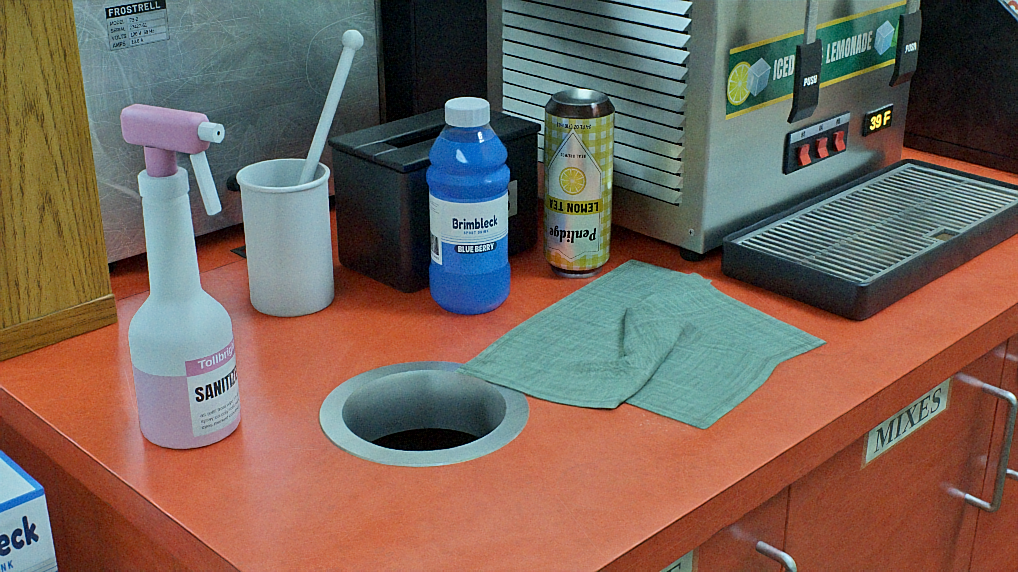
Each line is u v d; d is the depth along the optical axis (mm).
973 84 1717
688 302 1338
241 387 1187
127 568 1147
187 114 994
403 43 1685
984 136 1727
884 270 1332
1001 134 1709
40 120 1196
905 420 1284
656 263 1445
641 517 995
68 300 1269
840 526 1250
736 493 1047
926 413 1315
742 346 1235
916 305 1342
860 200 1524
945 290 1376
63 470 1192
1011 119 1693
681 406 1148
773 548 1132
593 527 983
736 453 1079
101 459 1074
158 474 1053
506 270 1324
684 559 1058
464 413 1218
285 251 1290
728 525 1053
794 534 1186
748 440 1098
